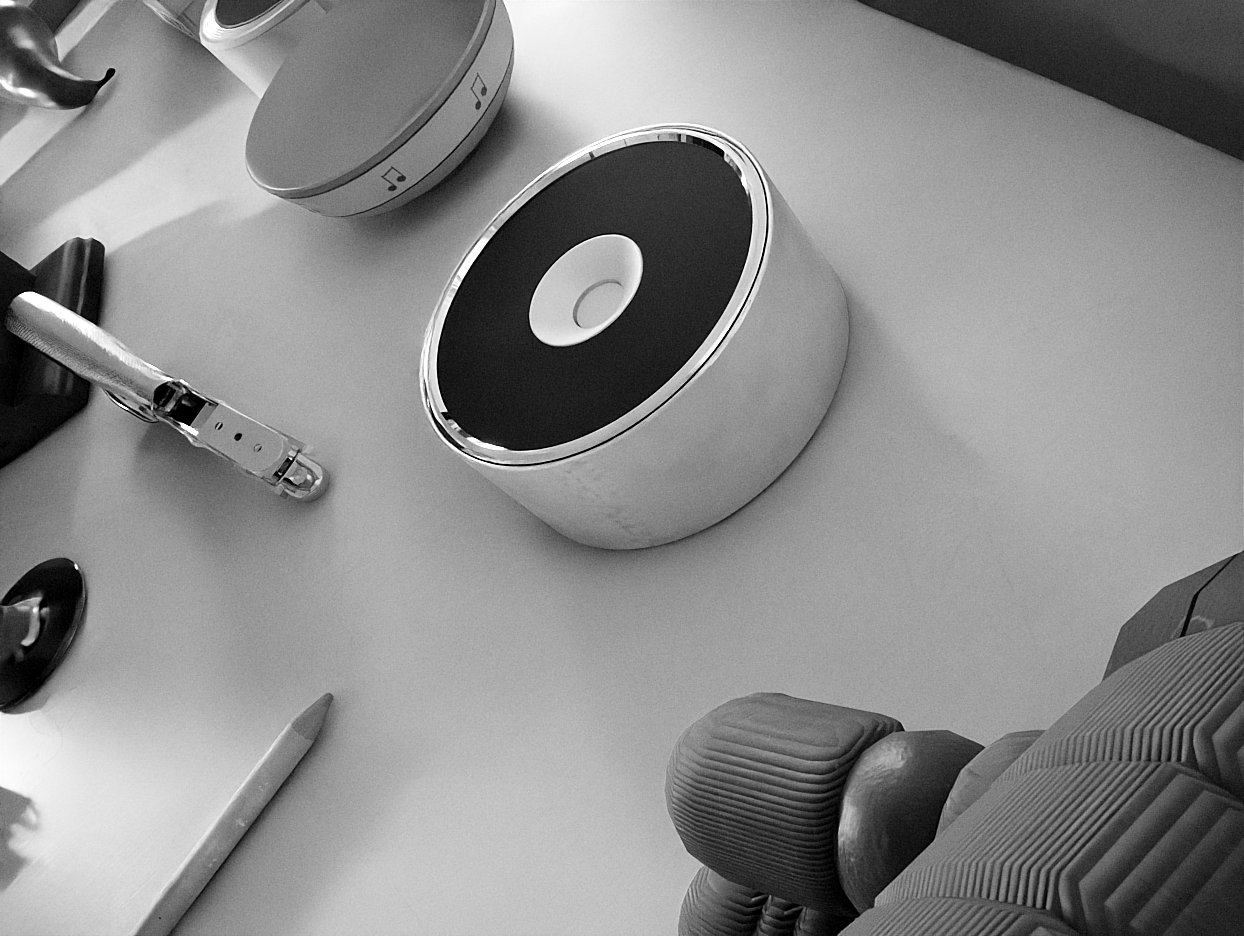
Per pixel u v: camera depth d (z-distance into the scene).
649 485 0.269
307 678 0.336
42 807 0.372
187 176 0.554
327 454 0.385
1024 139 0.294
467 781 0.287
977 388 0.265
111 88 0.674
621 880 0.251
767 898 0.097
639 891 0.248
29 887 0.356
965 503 0.252
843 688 0.246
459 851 0.278
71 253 0.538
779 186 0.334
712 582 0.277
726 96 0.367
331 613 0.345
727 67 0.374
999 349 0.267
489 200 0.409
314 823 0.307
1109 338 0.254
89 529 0.442
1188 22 0.285
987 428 0.259
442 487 0.347
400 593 0.333
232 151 0.541
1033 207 0.282
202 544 0.397
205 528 0.401
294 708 0.333
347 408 0.392
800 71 0.354
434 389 0.298
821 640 0.254
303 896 0.296
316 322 0.430
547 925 0.255
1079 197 0.276
